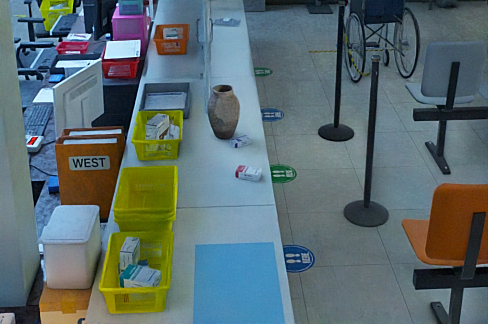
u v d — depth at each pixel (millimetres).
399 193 5100
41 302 2318
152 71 4103
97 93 3838
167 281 2192
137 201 2727
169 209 2496
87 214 2455
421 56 7682
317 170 5413
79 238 2324
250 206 2776
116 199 2550
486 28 8555
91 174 3154
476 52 5069
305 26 8666
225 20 4885
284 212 4881
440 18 8933
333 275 4249
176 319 2189
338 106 5885
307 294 4091
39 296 2741
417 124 6138
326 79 7094
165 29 4479
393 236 4614
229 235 2598
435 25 8675
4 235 2628
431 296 4069
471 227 3313
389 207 4932
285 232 4662
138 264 2387
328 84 6975
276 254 2490
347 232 4658
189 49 4444
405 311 3954
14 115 2611
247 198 2831
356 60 6941
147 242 2561
